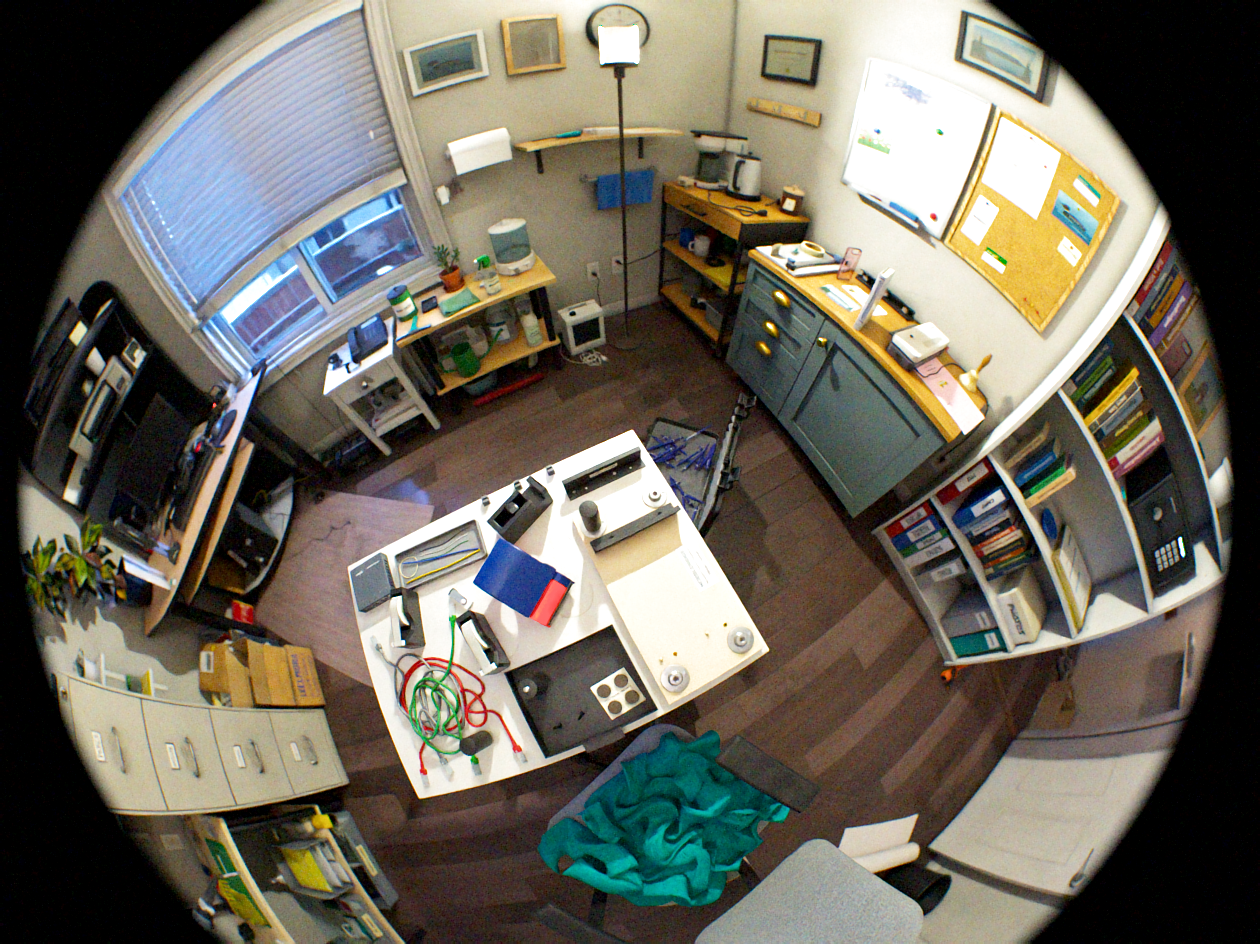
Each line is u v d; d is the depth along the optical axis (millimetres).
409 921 487
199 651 667
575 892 710
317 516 1440
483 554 633
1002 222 396
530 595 544
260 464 1251
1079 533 476
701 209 1205
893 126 490
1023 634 627
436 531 660
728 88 884
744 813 512
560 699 518
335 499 1484
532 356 1733
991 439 707
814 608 1217
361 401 1575
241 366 944
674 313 2011
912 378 793
